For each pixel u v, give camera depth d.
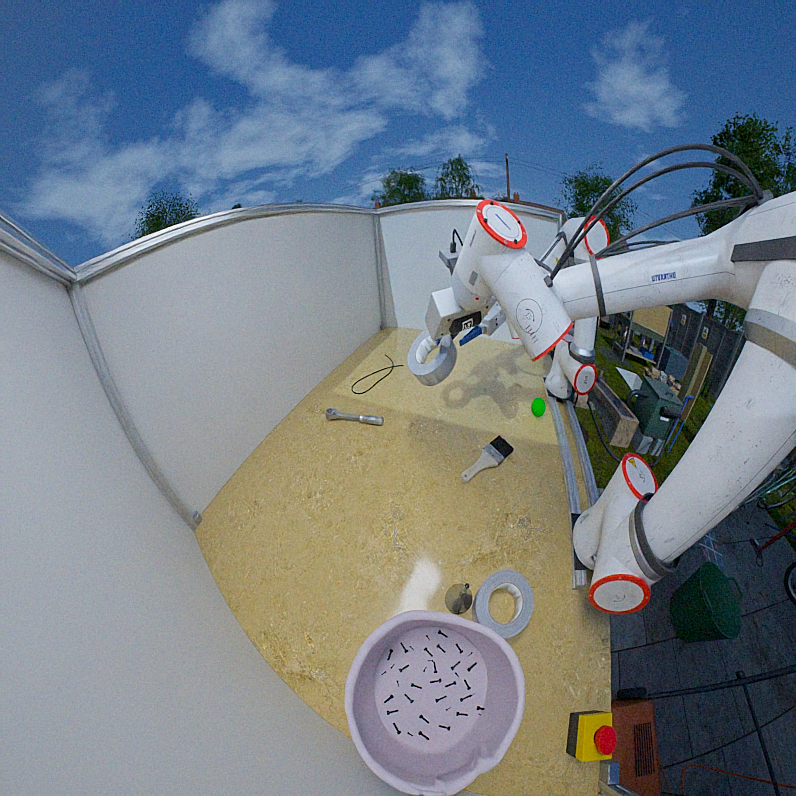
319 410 0.884
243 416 0.642
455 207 1.071
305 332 0.919
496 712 0.117
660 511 0.098
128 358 0.185
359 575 0.396
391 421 0.807
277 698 0.116
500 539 0.431
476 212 0.217
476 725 0.121
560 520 0.421
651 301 0.132
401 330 1.558
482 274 0.262
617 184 0.074
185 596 0.129
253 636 0.226
